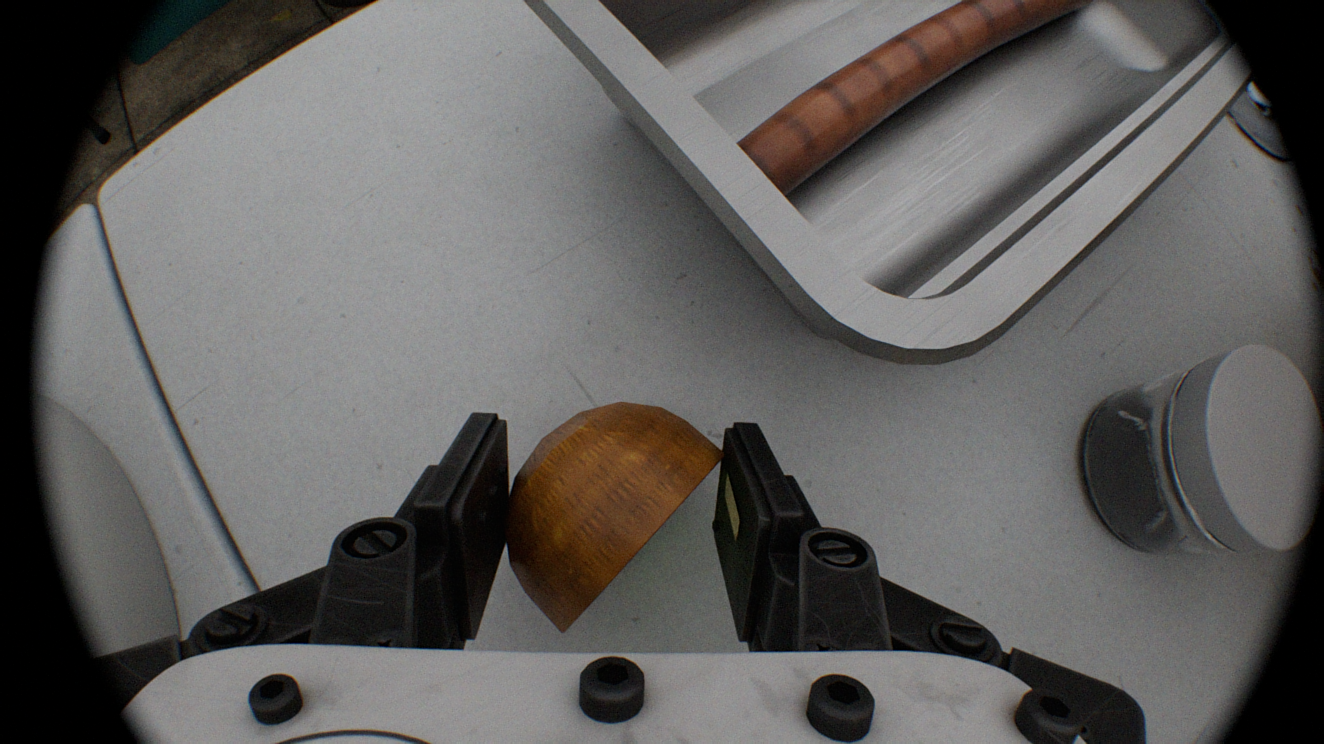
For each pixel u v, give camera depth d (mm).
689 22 188
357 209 180
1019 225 141
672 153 118
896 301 110
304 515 154
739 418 169
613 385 170
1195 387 131
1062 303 186
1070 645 157
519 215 182
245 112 188
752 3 198
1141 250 194
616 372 171
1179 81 163
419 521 87
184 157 182
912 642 78
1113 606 161
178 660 63
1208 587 164
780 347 176
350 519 155
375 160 185
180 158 182
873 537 162
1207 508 125
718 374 172
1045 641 157
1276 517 118
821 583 80
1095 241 119
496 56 199
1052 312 185
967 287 112
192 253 173
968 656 74
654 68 122
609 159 189
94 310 165
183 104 1031
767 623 94
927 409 173
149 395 161
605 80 122
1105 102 208
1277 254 201
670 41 190
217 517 156
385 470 159
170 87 1041
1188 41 196
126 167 180
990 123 203
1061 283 188
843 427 170
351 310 171
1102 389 179
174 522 151
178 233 174
